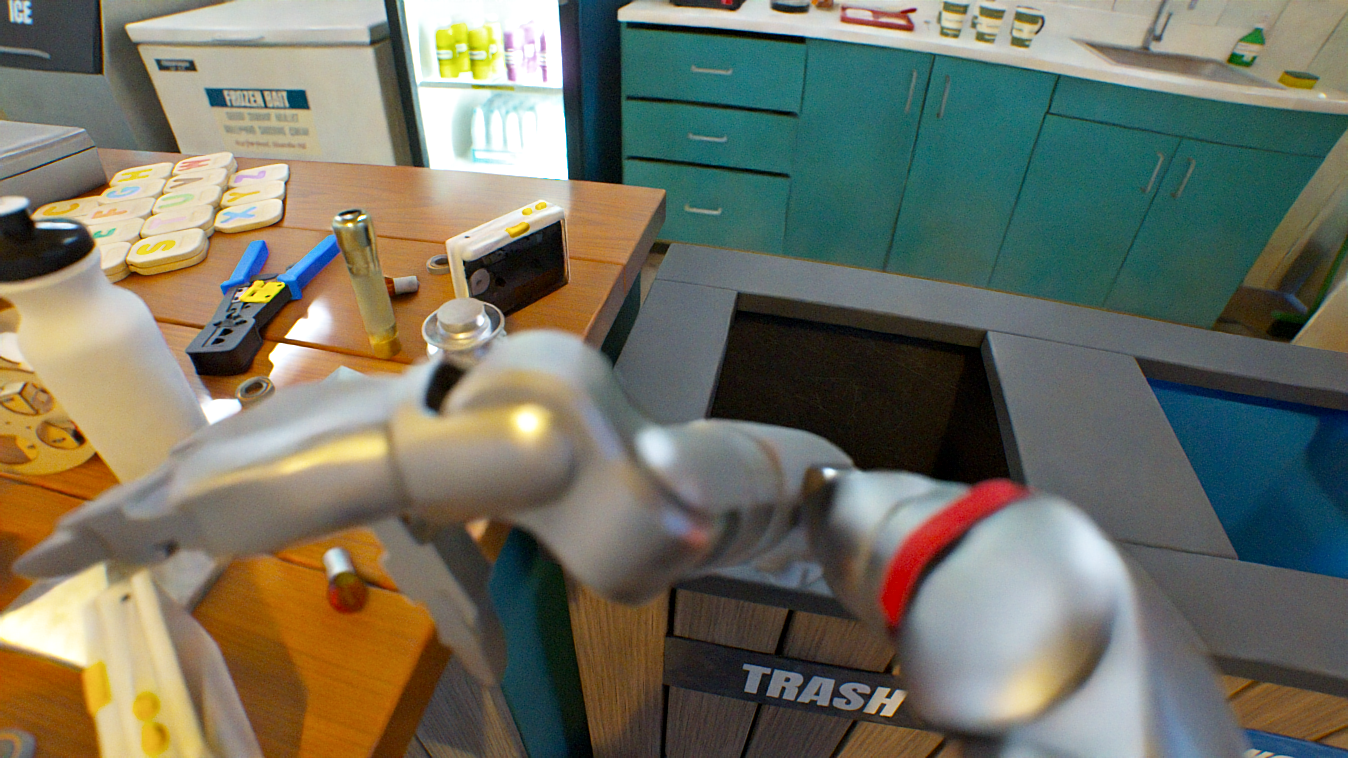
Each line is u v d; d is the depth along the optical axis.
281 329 0.565
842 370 0.880
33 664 0.317
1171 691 0.126
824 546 0.266
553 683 0.764
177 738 0.223
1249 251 1.931
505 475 0.195
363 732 0.305
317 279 0.632
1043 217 2.044
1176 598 0.463
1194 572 0.481
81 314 0.338
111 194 0.757
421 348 0.549
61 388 0.347
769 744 0.692
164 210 0.718
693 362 0.674
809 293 0.785
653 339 0.702
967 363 0.831
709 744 0.725
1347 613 0.453
